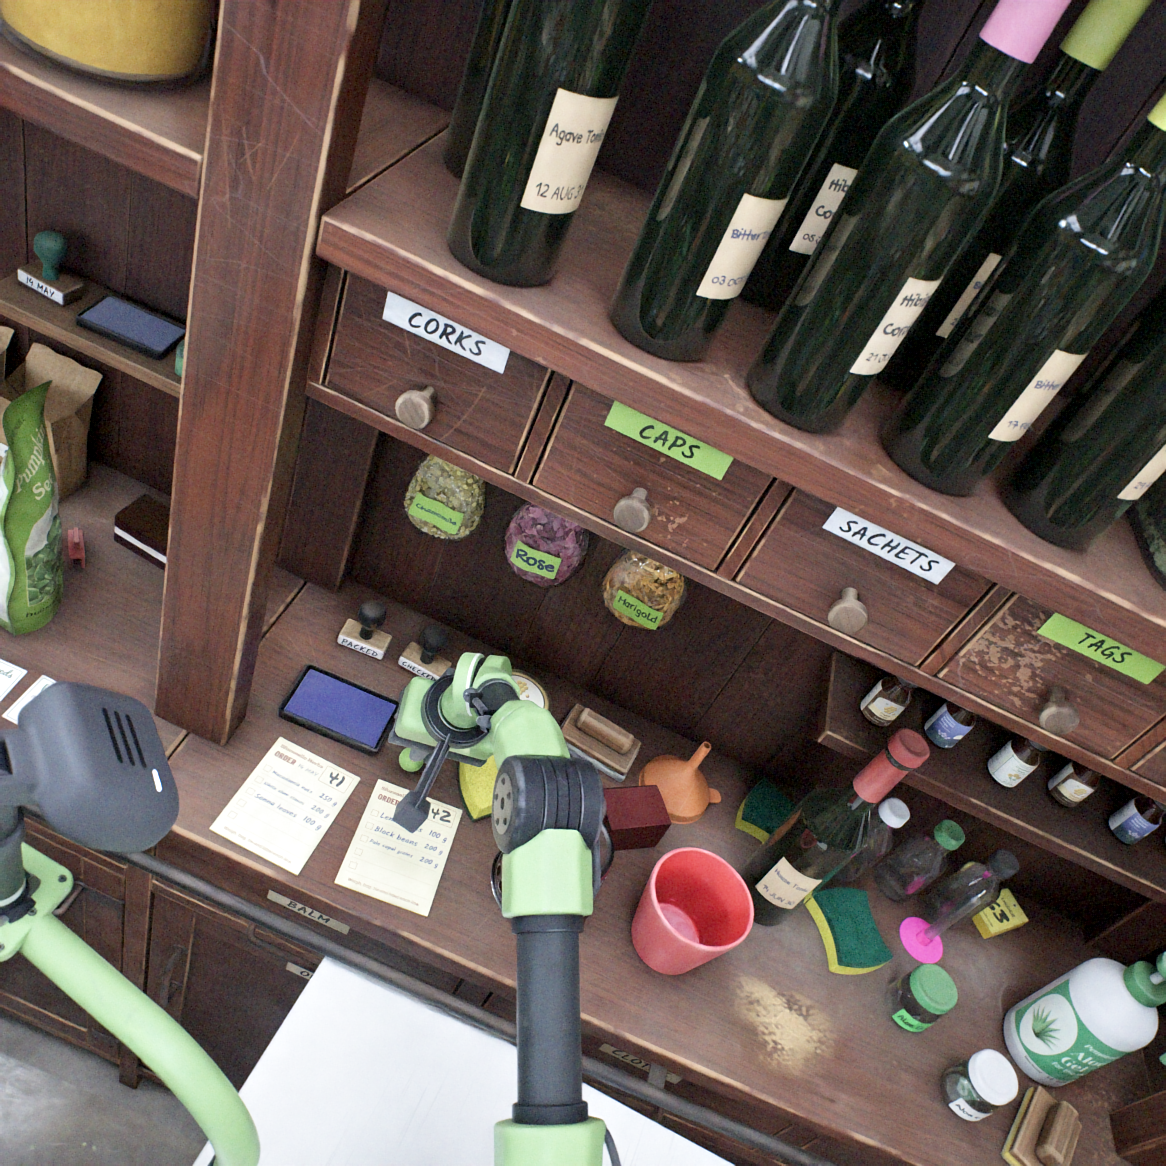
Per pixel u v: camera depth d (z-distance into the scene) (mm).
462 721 865
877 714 984
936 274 553
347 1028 881
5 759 469
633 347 622
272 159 582
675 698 1174
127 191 947
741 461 660
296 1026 867
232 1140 549
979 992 1101
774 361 609
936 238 531
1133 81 678
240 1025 1255
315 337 691
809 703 1121
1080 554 640
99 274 1017
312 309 664
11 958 1325
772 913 1040
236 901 893
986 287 572
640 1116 917
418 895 947
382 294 655
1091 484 601
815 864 971
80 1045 1459
